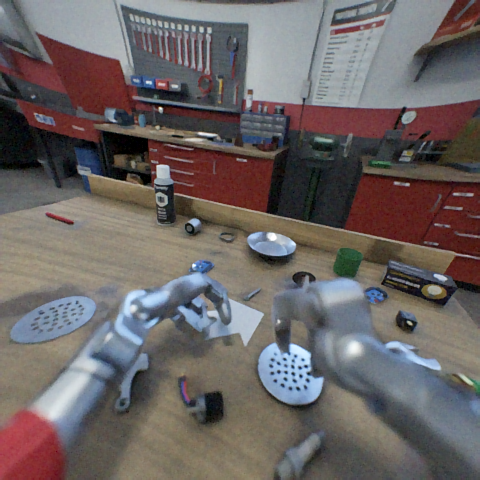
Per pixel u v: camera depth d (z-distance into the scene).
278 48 2.500
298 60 2.479
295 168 2.885
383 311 0.598
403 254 0.753
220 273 0.669
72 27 3.178
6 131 3.801
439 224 2.044
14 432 0.226
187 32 2.702
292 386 0.410
